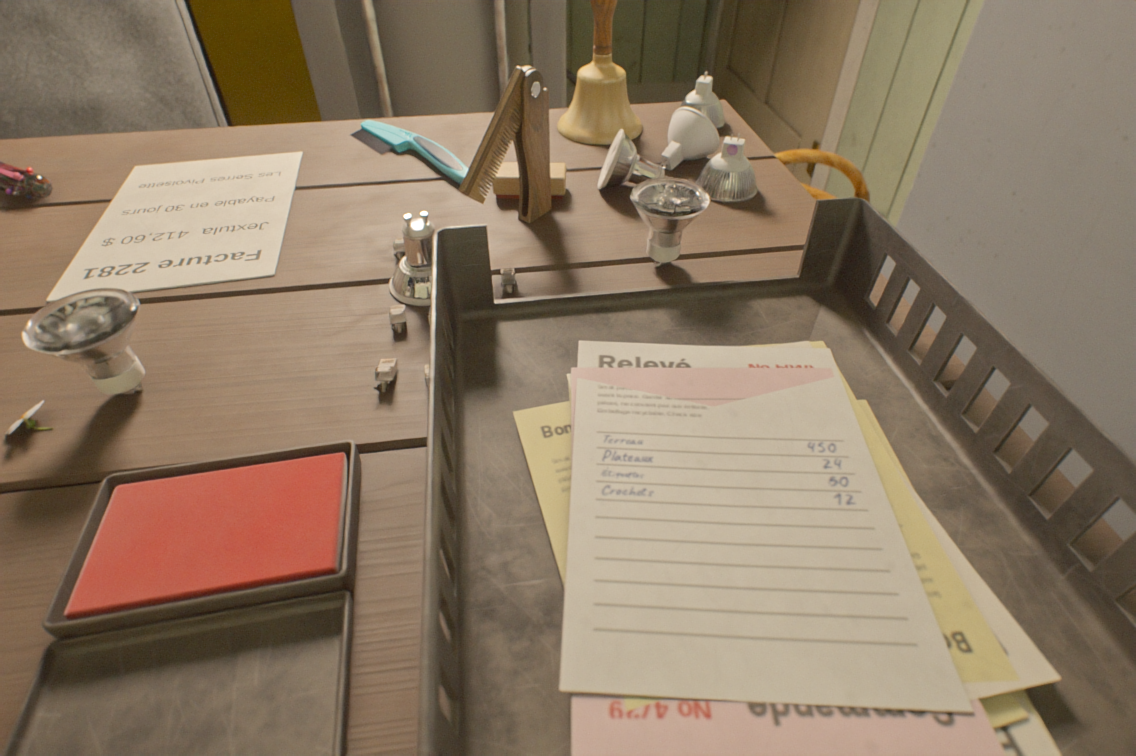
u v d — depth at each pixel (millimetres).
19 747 215
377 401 343
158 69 1094
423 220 394
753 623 240
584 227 480
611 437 309
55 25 1018
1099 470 243
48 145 592
